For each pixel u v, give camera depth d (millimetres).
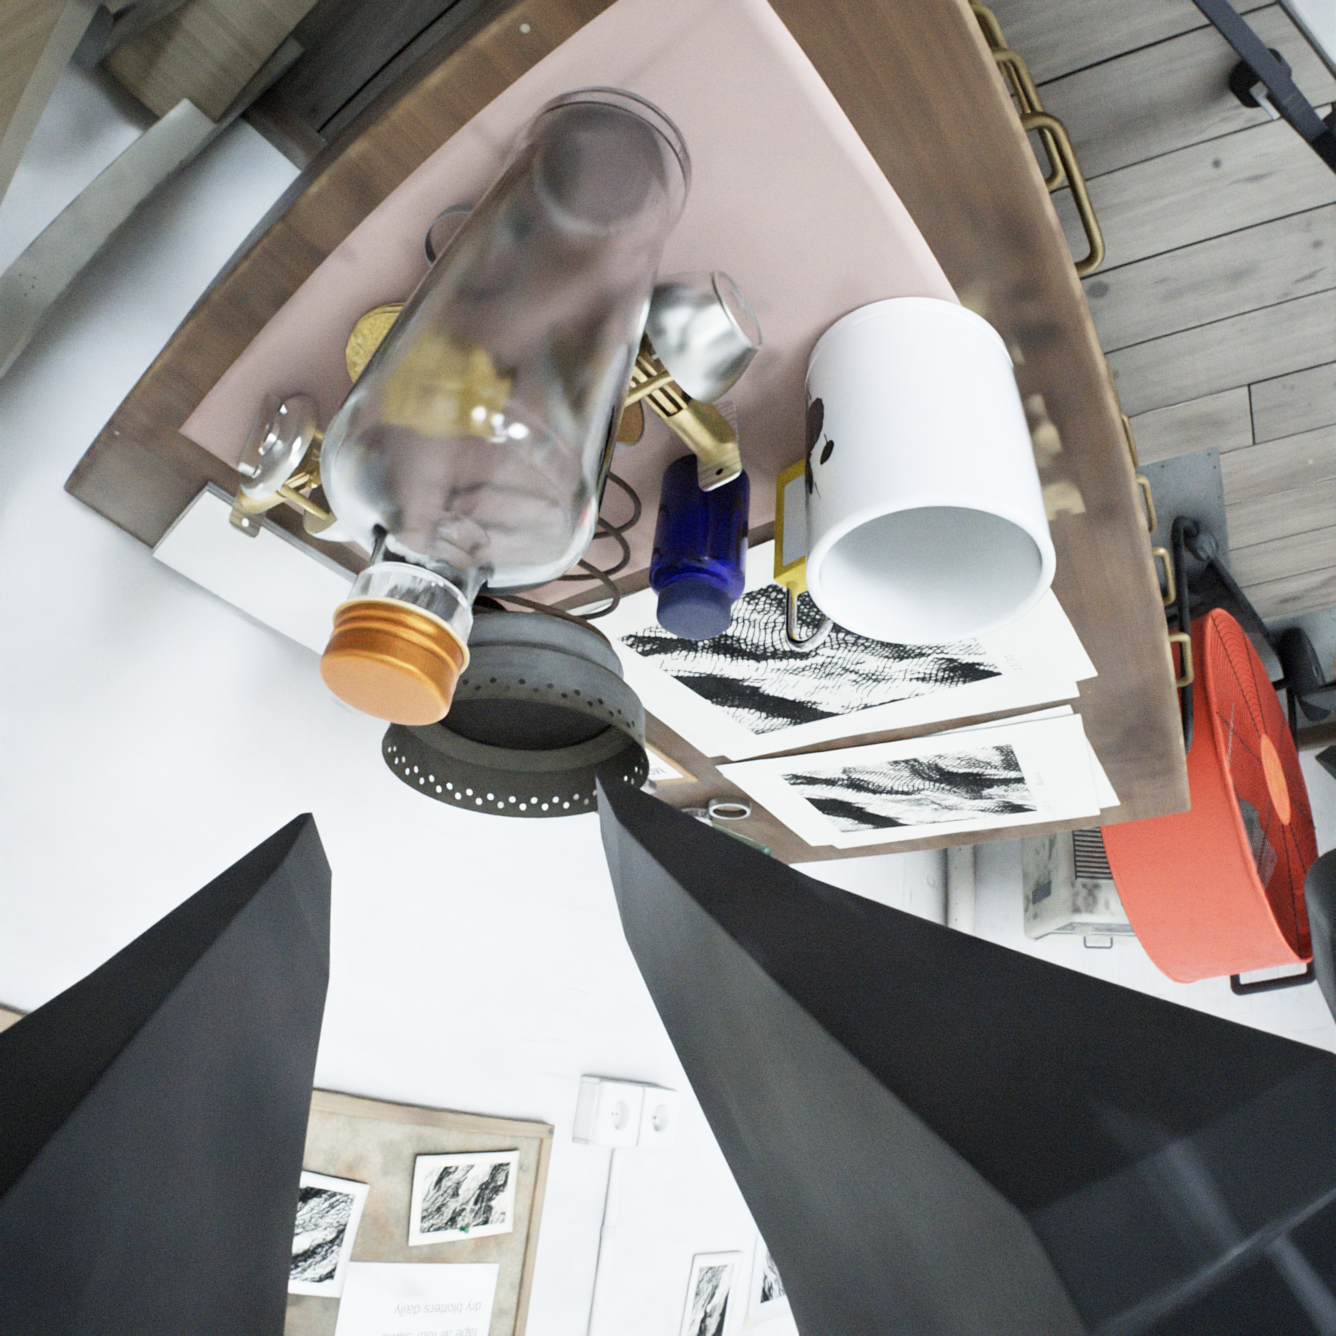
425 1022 803
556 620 440
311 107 834
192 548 608
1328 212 741
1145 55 656
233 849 674
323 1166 643
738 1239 1155
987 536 385
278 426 441
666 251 353
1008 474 303
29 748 534
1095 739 723
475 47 272
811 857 1125
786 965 52
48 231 505
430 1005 815
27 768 530
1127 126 734
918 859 2157
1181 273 881
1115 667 610
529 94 289
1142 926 1130
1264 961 1051
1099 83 699
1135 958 1895
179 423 488
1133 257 882
